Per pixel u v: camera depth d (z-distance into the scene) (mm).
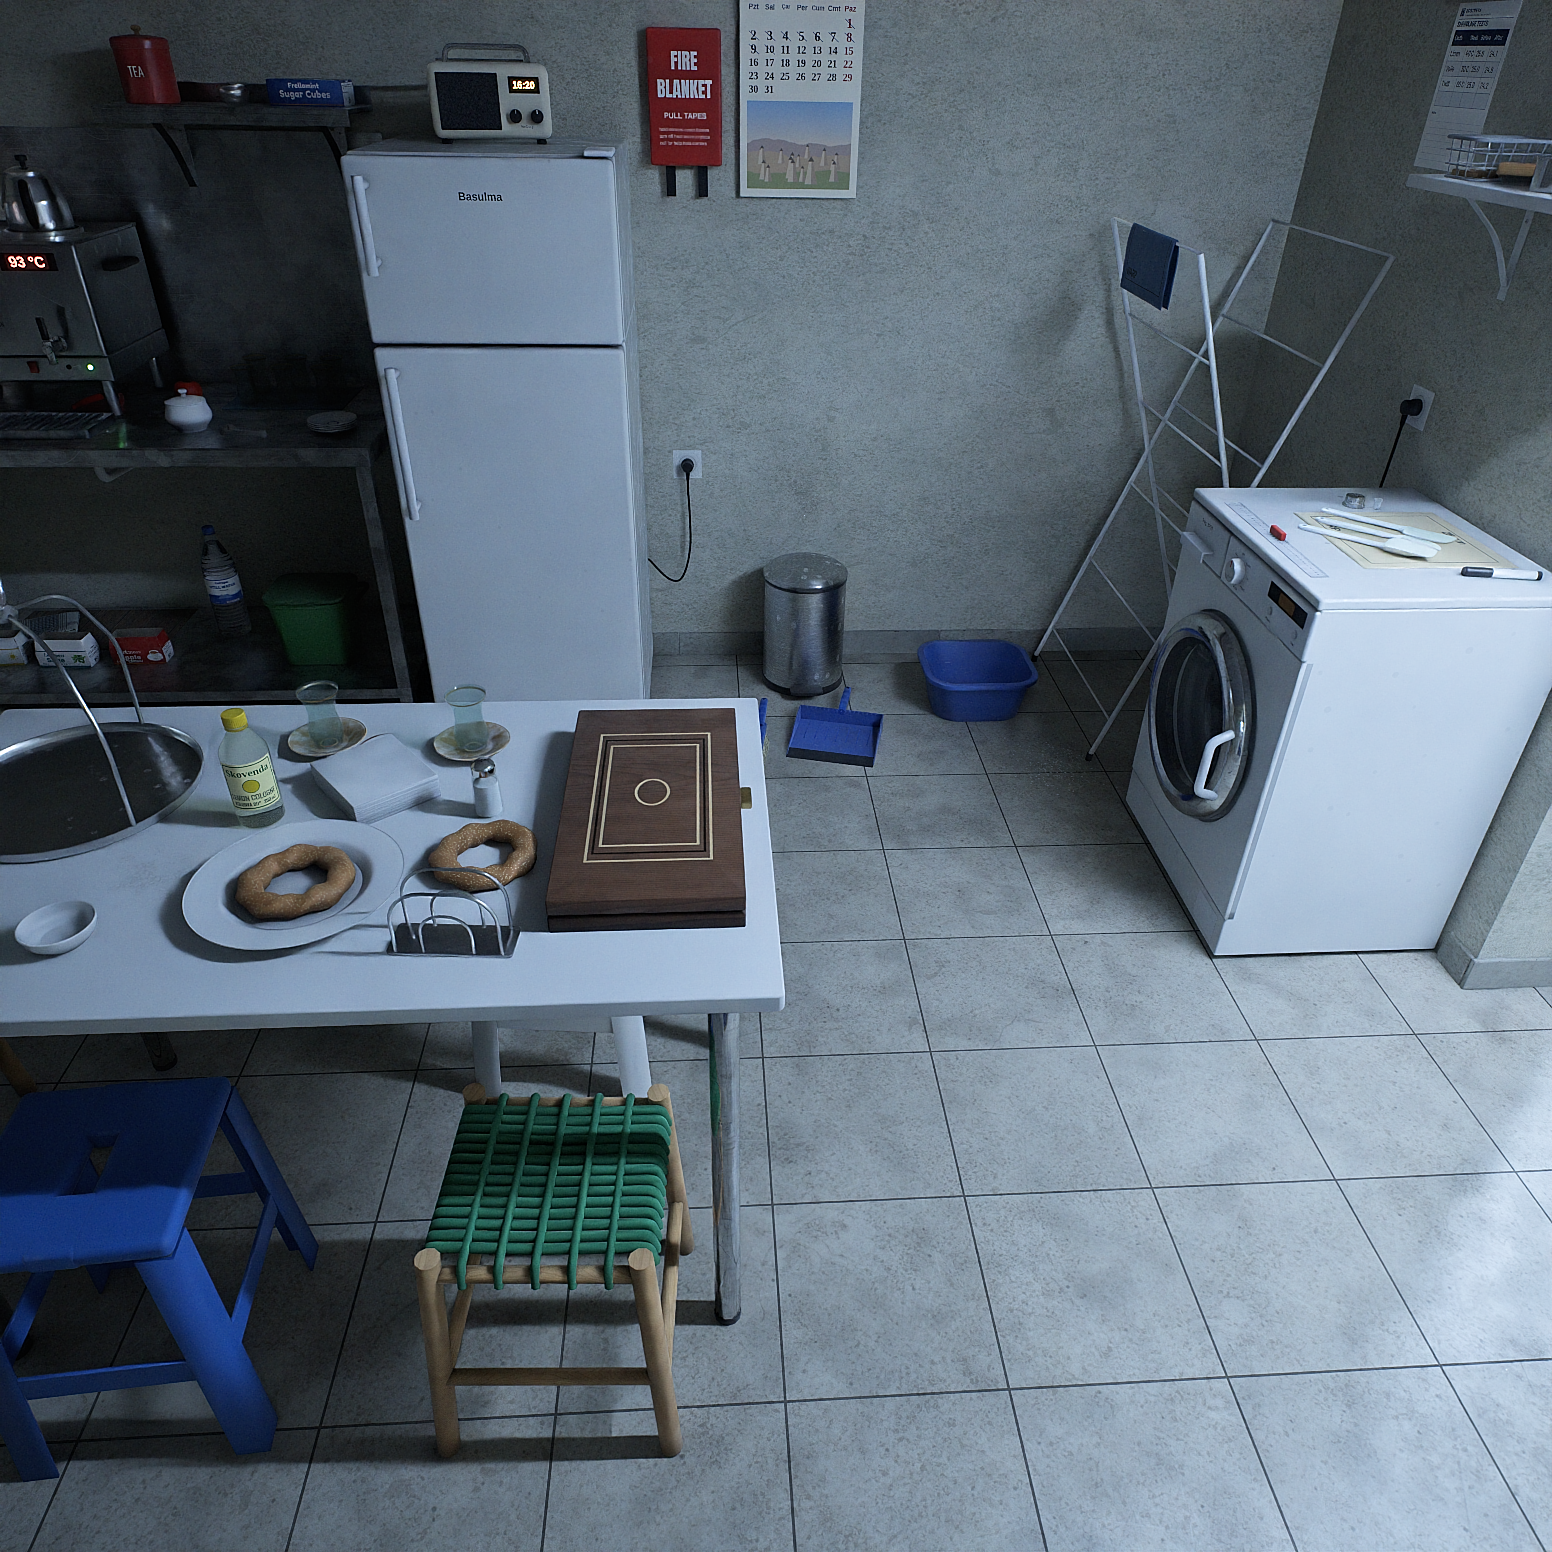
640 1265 1355
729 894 1343
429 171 2265
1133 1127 2043
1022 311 3087
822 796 2929
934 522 3408
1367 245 2660
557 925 1346
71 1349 1663
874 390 3179
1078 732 3230
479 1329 1700
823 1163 1964
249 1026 1242
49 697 2913
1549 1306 1763
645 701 1833
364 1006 1244
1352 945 2423
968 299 3061
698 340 3075
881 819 2846
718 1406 1610
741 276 2992
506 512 2663
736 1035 1381
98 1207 1365
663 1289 1600
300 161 2774
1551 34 2074
